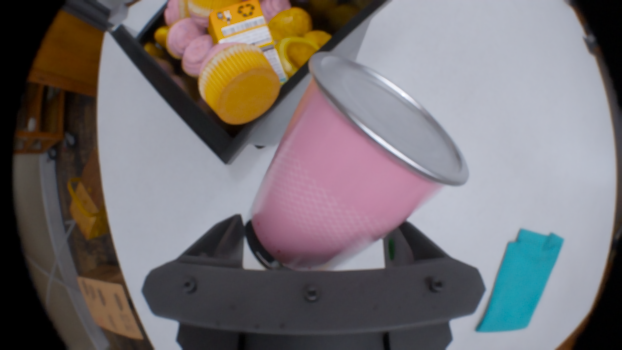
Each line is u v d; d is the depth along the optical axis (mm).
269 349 76
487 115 414
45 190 1218
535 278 411
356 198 93
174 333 442
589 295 418
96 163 980
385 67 416
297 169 102
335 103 79
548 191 415
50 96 1101
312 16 363
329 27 359
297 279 77
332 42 221
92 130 1342
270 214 120
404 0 410
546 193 415
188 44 282
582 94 402
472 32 409
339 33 221
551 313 423
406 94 137
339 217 100
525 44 405
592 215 412
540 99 409
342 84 98
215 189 429
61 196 1369
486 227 421
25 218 868
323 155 91
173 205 432
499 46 408
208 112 247
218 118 261
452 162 105
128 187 433
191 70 288
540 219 417
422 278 76
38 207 1099
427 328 91
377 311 69
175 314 65
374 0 219
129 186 433
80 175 1356
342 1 274
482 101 413
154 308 65
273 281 77
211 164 428
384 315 68
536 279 411
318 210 102
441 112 416
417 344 86
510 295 411
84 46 629
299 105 105
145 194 433
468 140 417
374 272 79
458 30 409
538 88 408
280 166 111
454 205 421
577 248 416
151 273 74
